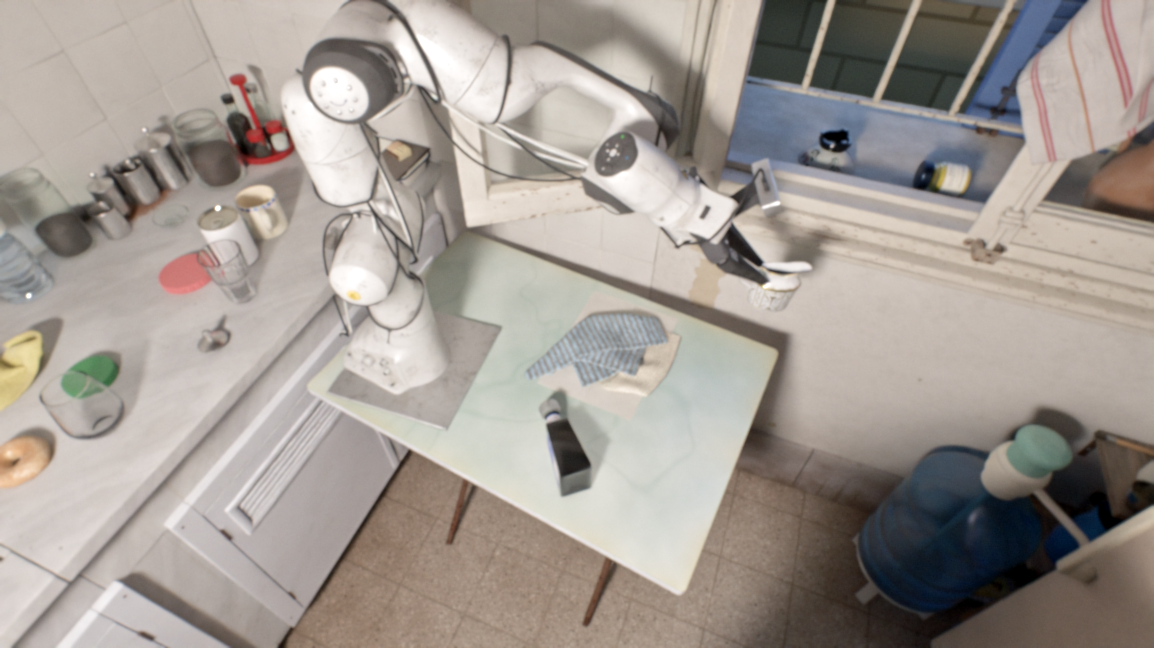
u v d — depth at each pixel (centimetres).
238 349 109.2
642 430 116.8
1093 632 98.4
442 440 115.2
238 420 113.3
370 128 85.8
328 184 87.6
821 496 185.8
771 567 172.2
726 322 150.7
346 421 144.8
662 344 130.7
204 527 109.7
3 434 97.2
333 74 69.9
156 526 101.9
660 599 166.3
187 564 111.6
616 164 79.6
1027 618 115.9
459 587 168.2
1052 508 115.2
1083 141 83.6
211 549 113.1
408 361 117.6
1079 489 145.1
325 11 129.6
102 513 88.4
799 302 137.3
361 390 121.7
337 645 158.3
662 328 133.2
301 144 83.5
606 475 110.4
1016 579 169.8
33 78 117.1
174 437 96.9
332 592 167.3
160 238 129.8
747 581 169.5
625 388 121.6
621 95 85.4
